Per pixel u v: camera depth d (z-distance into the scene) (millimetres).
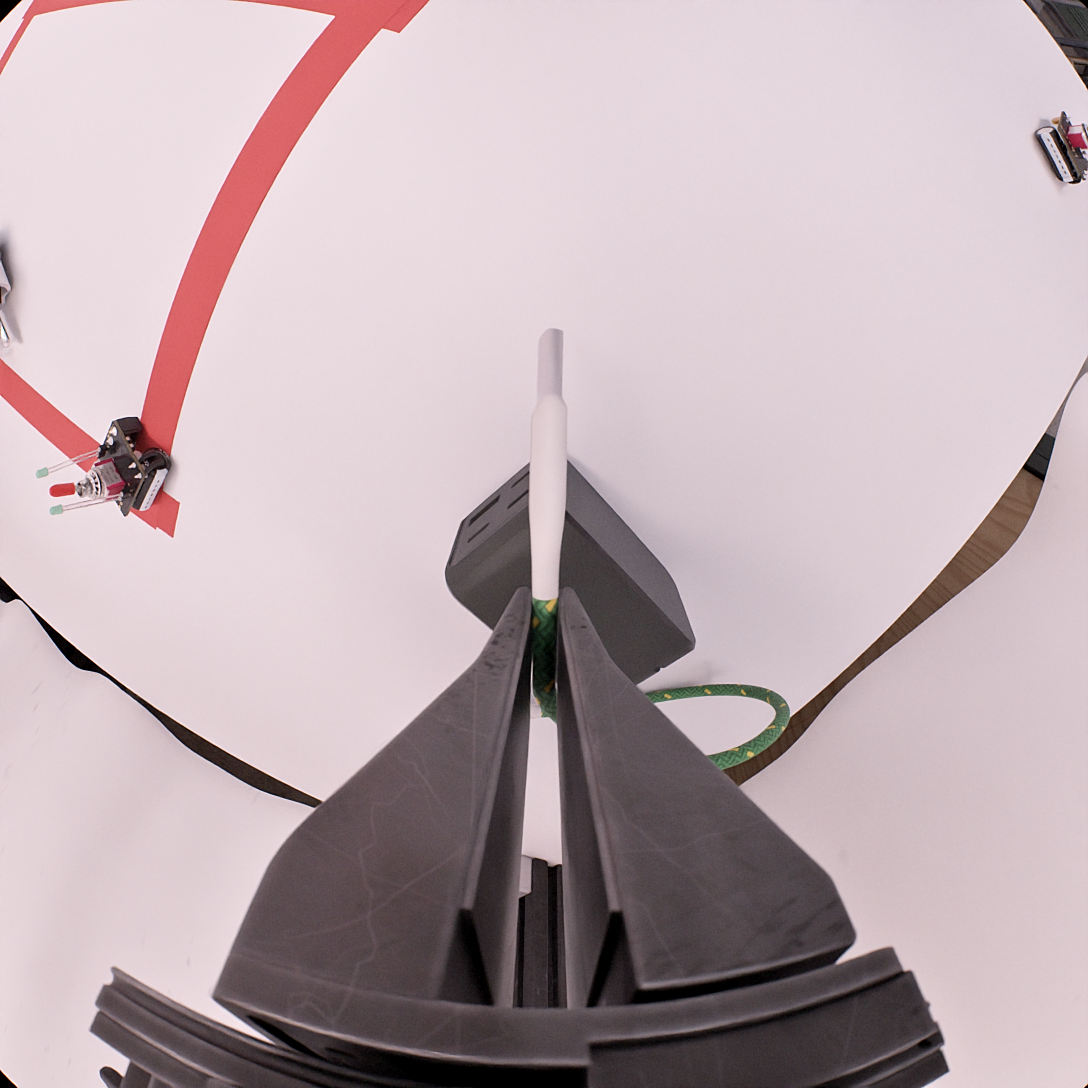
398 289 125
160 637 192
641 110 99
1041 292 109
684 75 91
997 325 120
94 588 179
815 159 101
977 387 133
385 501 159
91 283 110
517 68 92
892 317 125
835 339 130
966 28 52
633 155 106
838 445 148
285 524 162
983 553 589
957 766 134
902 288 119
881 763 166
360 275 123
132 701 218
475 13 80
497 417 145
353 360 135
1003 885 87
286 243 115
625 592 125
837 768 189
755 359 135
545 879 270
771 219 113
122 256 107
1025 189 88
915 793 143
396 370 137
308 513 160
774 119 96
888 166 98
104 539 165
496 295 127
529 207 115
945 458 148
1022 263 105
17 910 76
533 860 279
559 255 122
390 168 107
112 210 97
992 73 62
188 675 205
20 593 183
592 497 145
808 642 191
